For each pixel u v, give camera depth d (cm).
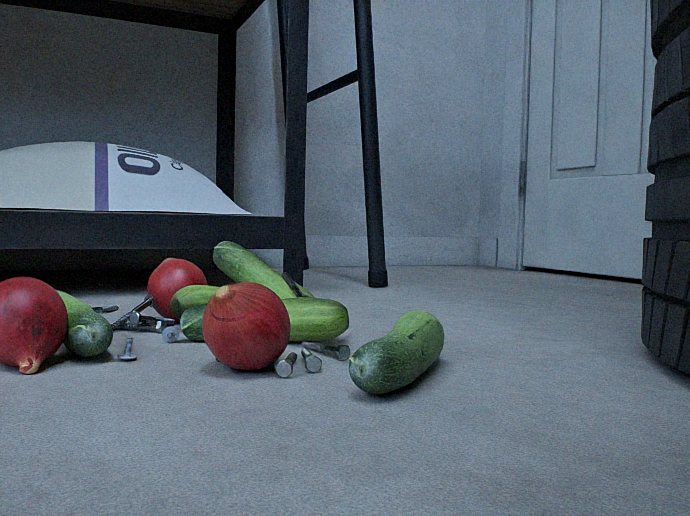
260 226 94.9
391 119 161.5
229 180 141.8
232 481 27.3
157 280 66.1
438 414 37.7
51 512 23.7
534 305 90.4
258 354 44.5
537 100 154.6
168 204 94.7
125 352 49.6
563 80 146.2
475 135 174.2
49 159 91.6
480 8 171.9
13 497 24.9
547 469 29.4
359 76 105.6
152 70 133.7
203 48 138.3
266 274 65.7
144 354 52.1
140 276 119.5
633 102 127.8
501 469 29.3
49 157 91.8
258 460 29.8
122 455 29.8
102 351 48.5
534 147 155.9
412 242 166.1
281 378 45.5
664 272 48.4
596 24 136.5
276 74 146.5
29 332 44.2
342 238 156.6
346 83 112.3
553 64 149.6
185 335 57.4
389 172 162.4
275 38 145.7
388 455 30.9
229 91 140.2
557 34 149.0
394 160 162.9
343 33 153.5
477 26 171.8
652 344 51.5
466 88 171.6
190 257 139.6
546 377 47.5
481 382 45.6
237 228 93.2
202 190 99.7
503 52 166.1
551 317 78.8
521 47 157.1
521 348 58.5
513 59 160.1
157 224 87.9
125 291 95.2
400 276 133.8
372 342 40.7
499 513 24.8
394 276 133.4
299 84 95.6
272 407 38.4
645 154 126.4
